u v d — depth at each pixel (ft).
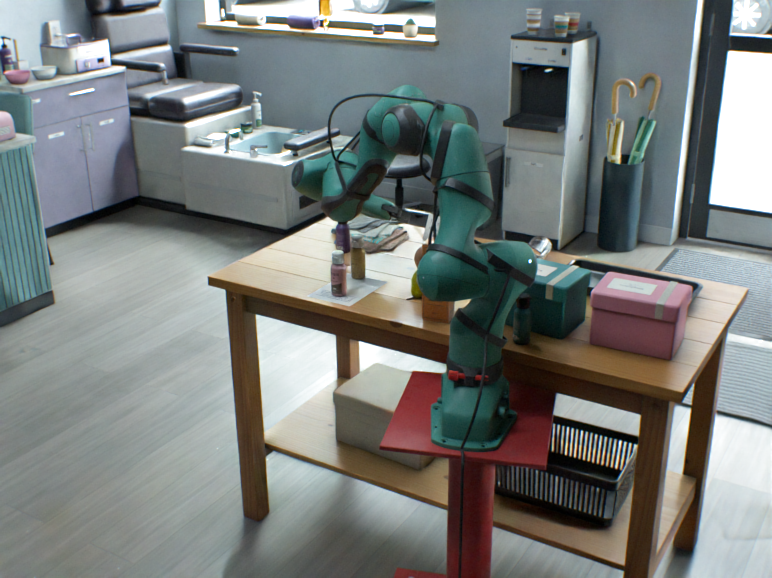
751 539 8.695
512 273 6.155
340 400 8.656
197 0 19.536
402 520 9.017
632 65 15.308
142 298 14.064
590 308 7.390
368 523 8.978
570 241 16.200
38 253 13.441
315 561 8.471
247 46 19.258
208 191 17.102
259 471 8.855
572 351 6.699
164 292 14.270
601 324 6.704
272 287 7.844
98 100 16.722
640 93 15.392
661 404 6.359
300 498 9.361
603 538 7.493
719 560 8.427
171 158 17.542
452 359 6.467
